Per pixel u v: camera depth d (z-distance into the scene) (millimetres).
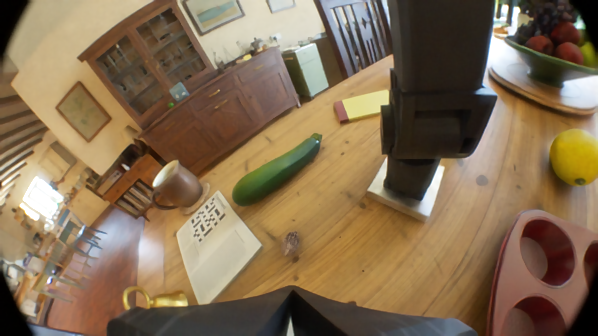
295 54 1754
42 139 1672
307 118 425
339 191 243
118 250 1540
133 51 1120
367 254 169
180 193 298
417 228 165
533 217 84
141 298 943
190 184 317
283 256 202
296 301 61
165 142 1420
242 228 247
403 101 83
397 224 179
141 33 1082
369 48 604
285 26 1916
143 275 1124
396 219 183
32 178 1631
